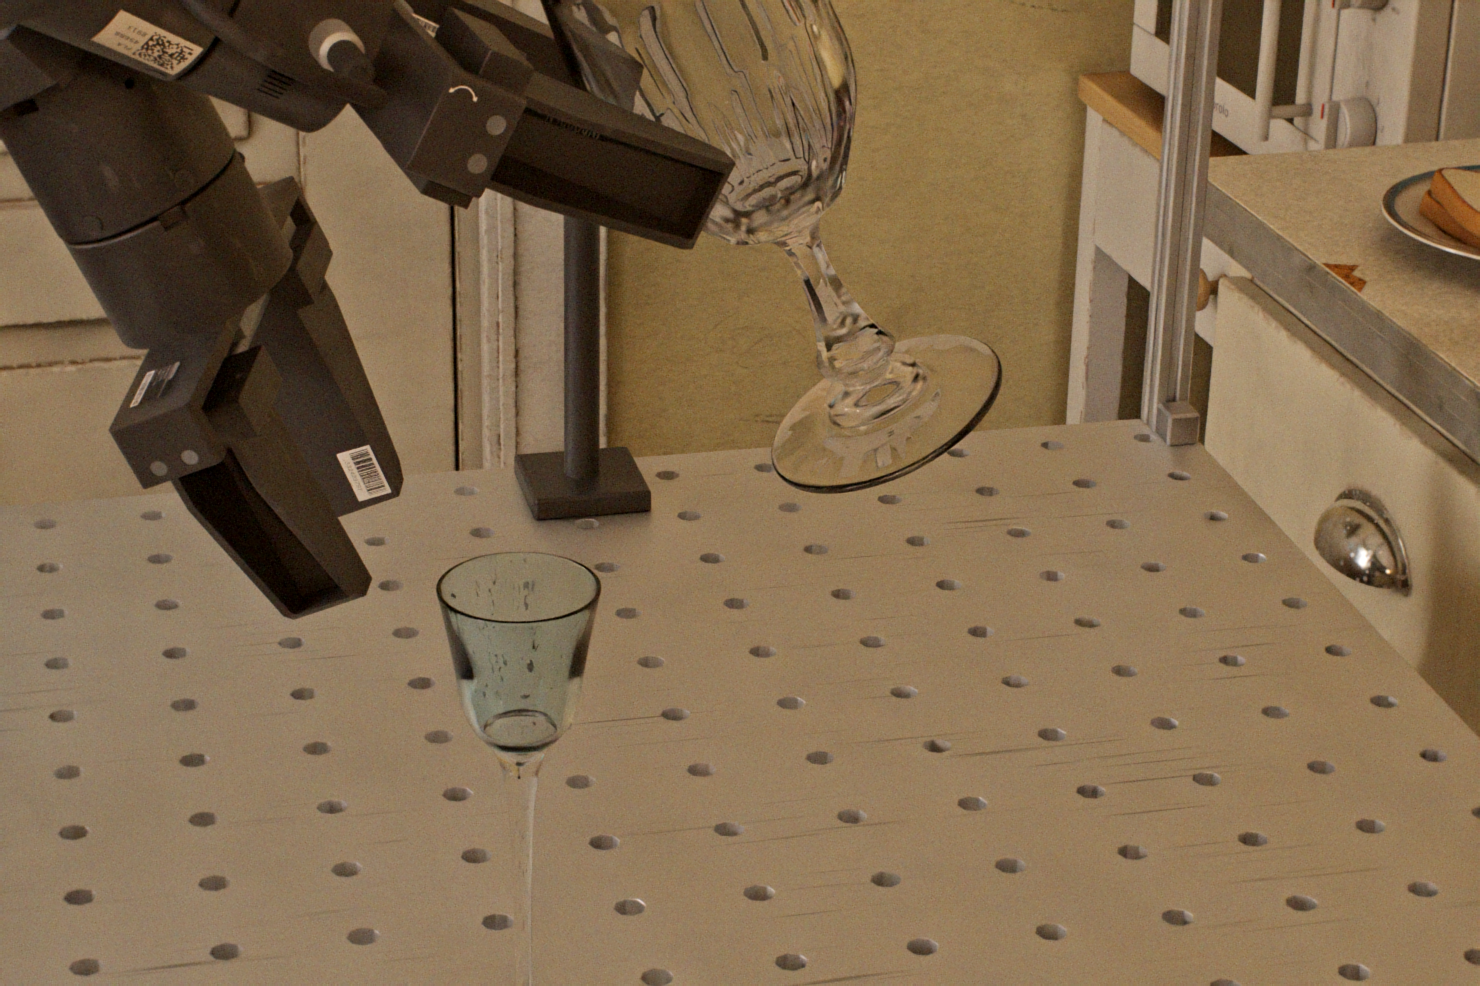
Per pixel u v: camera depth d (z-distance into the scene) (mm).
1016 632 1461
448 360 2601
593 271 1540
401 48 739
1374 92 2192
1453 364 1667
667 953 1201
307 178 2504
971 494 1605
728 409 2686
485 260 2548
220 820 1287
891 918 1228
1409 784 1336
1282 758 1354
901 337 2705
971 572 1520
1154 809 1311
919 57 2604
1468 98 2166
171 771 1323
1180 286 1658
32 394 2519
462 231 2553
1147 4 2537
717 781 1325
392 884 1243
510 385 2595
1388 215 1835
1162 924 1228
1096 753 1355
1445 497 1729
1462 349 1688
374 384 2591
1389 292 1767
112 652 1423
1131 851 1286
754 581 1505
